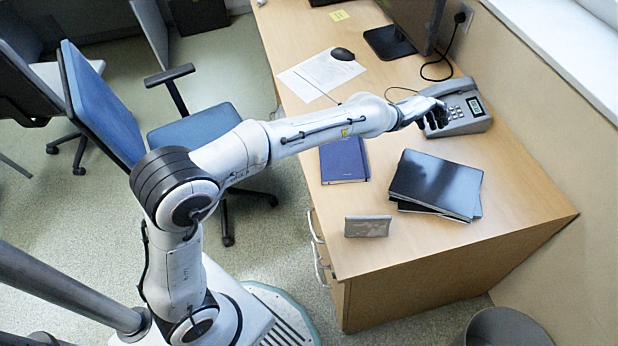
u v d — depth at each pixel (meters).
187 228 0.494
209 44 2.804
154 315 0.689
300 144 0.572
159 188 0.438
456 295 1.426
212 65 2.641
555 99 0.955
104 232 1.853
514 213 0.962
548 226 0.978
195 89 2.490
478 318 1.267
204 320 0.689
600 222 0.912
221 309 0.814
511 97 1.118
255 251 1.740
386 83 1.304
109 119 1.139
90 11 2.728
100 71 1.952
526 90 1.049
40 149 2.235
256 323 0.871
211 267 0.964
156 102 2.433
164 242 0.511
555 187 1.002
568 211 0.956
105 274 1.715
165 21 2.924
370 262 0.905
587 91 0.831
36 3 2.527
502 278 1.418
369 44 1.438
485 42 1.174
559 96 0.940
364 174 1.043
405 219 0.971
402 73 1.332
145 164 0.462
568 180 0.979
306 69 1.378
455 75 1.307
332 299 1.486
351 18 1.571
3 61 1.412
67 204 1.973
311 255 1.710
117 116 1.259
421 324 1.498
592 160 0.890
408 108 0.780
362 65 1.373
